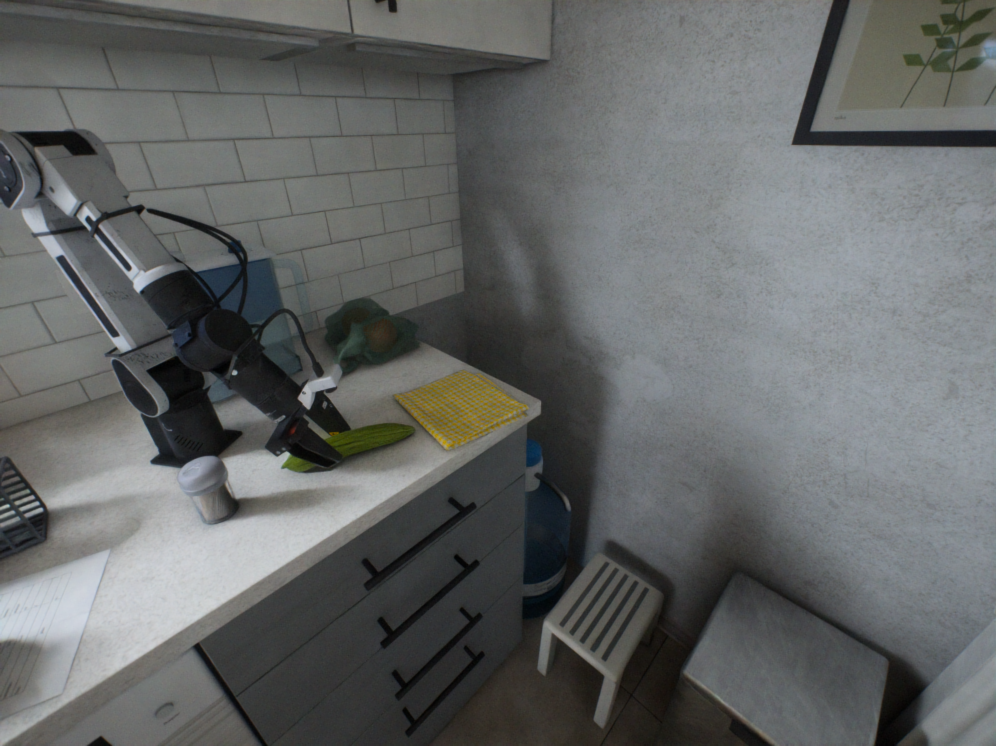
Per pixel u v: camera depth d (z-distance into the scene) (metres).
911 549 0.751
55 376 0.746
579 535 1.420
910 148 0.578
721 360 0.867
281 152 0.876
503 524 0.865
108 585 0.466
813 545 0.872
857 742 0.684
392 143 1.038
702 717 0.786
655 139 0.803
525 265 1.151
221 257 0.723
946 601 0.742
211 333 0.495
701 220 0.797
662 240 0.863
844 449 0.768
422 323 1.306
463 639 0.913
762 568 0.976
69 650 0.406
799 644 0.814
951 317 0.609
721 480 0.968
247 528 0.530
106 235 0.469
